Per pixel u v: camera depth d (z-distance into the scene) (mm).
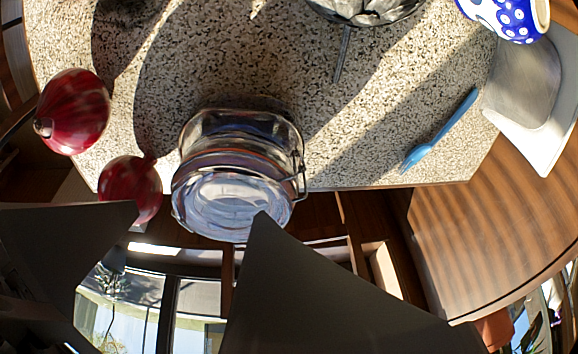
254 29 125
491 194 317
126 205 86
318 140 201
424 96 165
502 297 211
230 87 157
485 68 129
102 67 122
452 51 126
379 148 212
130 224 88
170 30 116
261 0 110
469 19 95
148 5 97
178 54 132
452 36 115
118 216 79
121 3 88
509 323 191
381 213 850
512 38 54
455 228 441
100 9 85
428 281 519
